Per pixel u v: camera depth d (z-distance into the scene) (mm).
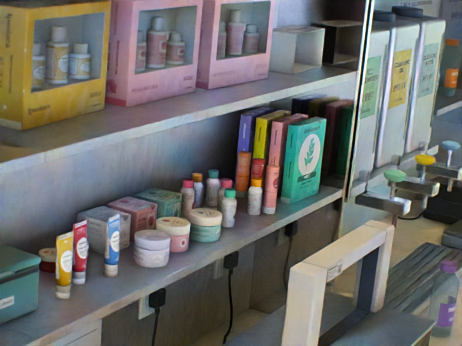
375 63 2468
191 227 1934
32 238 1745
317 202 2264
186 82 1849
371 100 2495
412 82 2742
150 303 2108
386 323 2216
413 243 3128
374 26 2502
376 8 2914
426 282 2747
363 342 2108
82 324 1550
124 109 1686
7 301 1487
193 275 2283
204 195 2164
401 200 2488
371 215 3239
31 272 1519
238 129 2326
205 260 1858
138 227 1890
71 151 1436
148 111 1688
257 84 2021
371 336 2142
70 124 1549
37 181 1725
